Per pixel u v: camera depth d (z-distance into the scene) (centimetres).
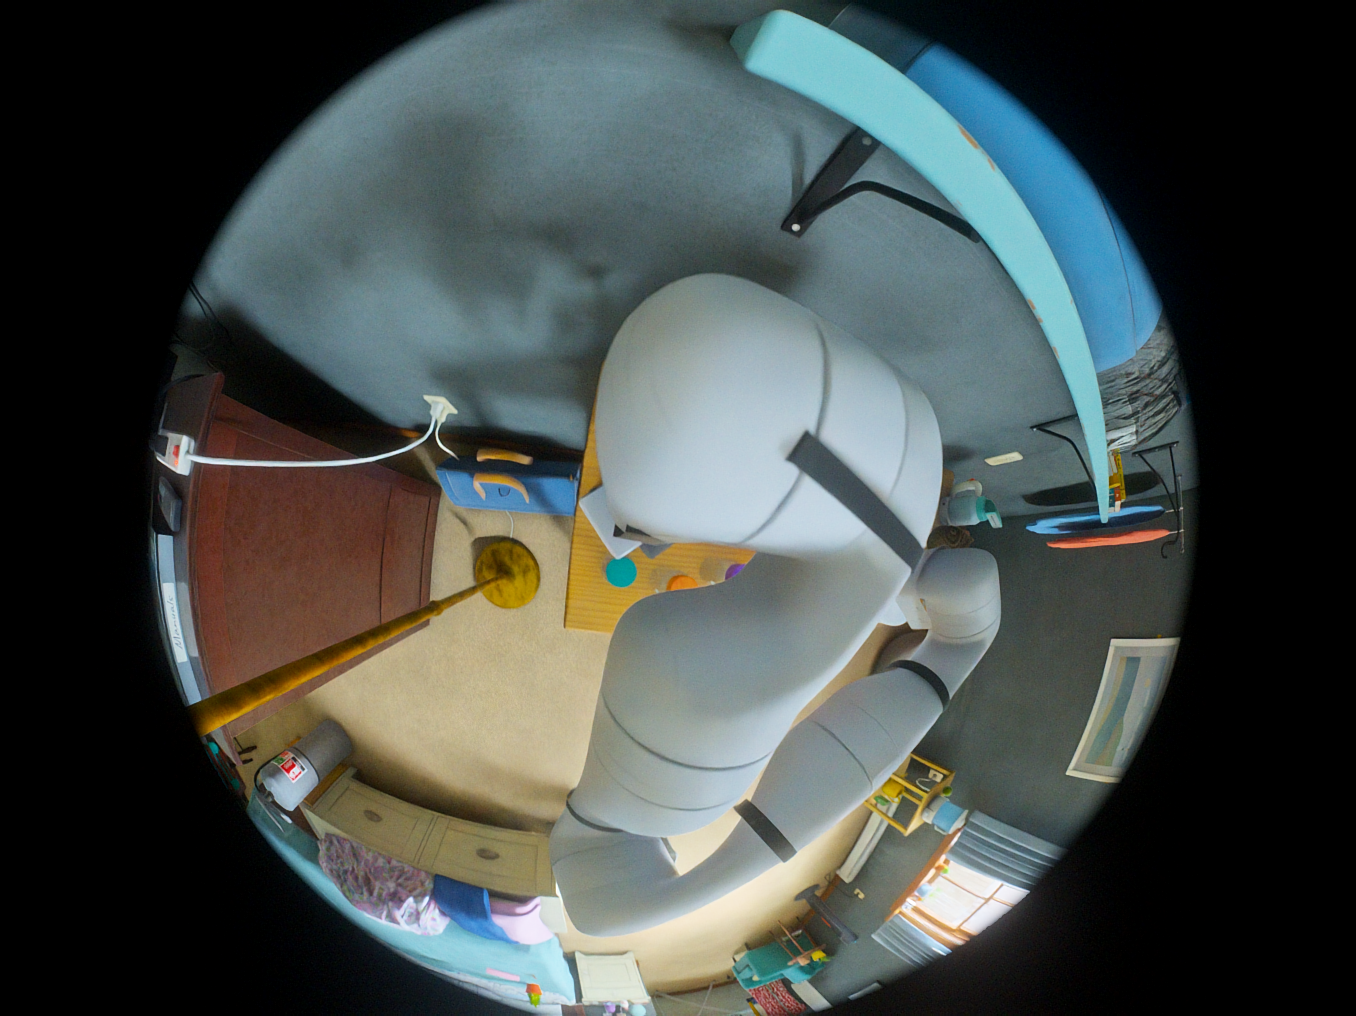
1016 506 97.8
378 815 50.0
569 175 17.6
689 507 6.2
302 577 34.4
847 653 7.2
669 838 106.9
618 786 7.9
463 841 63.4
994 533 130.0
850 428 5.6
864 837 127.3
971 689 117.7
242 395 42.1
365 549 58.8
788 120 11.0
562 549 114.9
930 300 24.5
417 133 8.2
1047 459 47.3
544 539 113.6
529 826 91.3
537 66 6.1
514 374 57.1
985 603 20.1
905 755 14.8
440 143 10.5
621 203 21.3
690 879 10.4
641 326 5.5
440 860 46.9
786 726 7.6
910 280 23.1
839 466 5.6
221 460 11.3
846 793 13.3
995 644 112.4
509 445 107.4
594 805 9.4
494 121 10.3
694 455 5.4
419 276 27.1
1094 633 49.4
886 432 5.8
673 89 9.6
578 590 43.7
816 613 8.2
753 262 27.4
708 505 6.1
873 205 16.4
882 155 11.1
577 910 8.1
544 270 30.2
